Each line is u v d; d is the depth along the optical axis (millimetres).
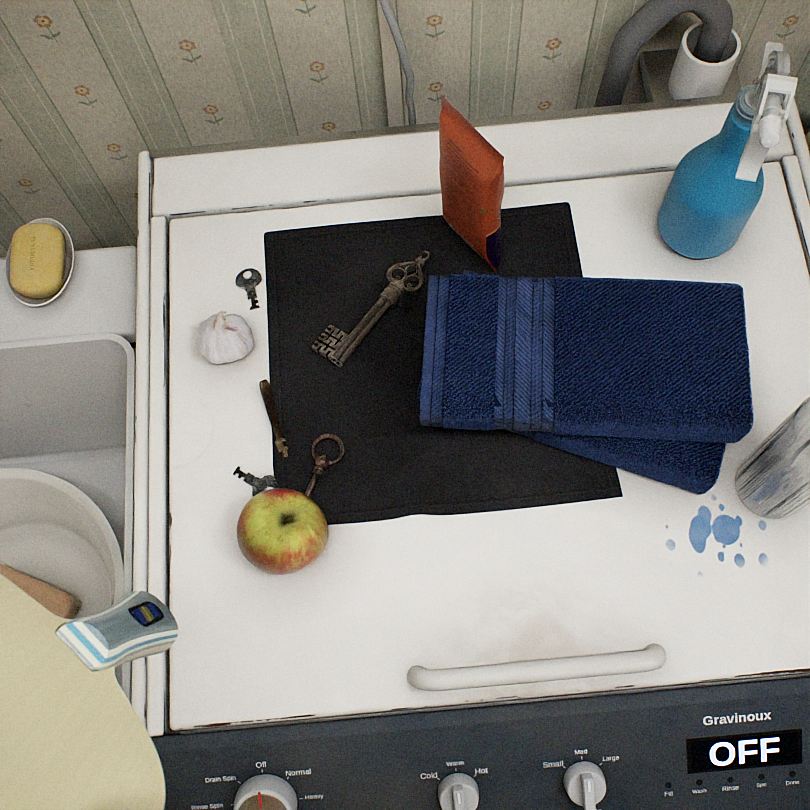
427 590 804
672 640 782
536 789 779
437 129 967
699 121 960
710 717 769
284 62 1011
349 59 1016
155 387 881
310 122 1110
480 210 790
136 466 855
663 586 798
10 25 929
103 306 1024
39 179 1169
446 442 848
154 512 839
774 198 922
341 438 853
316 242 924
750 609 788
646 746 773
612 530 816
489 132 965
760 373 860
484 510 825
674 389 743
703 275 896
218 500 839
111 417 1200
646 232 914
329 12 949
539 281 778
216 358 857
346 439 853
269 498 773
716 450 786
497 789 779
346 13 952
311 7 941
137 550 828
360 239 923
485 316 767
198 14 936
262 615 802
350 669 784
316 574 813
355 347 865
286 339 889
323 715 775
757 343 870
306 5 938
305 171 958
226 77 1025
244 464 849
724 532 811
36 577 1236
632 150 951
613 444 788
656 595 795
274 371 878
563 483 831
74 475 1287
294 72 1027
